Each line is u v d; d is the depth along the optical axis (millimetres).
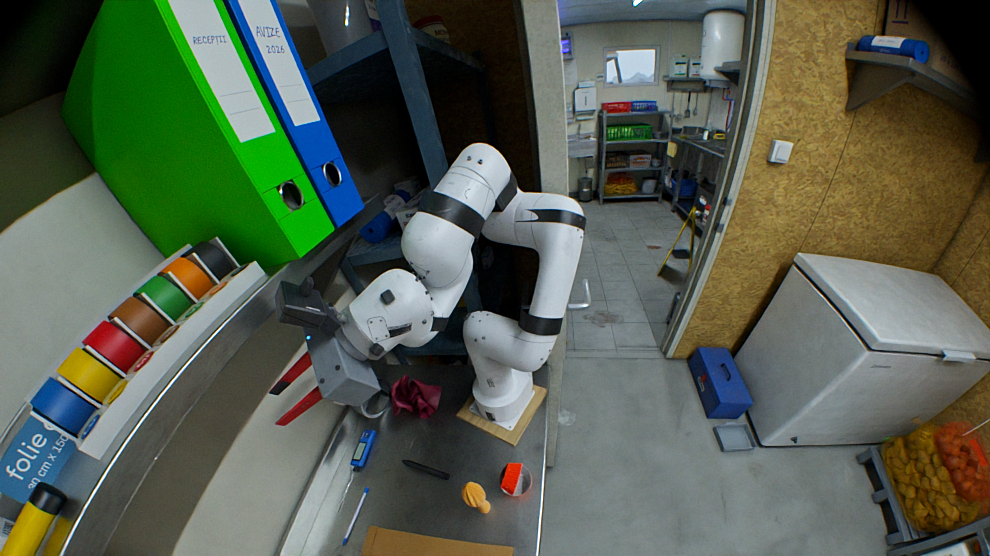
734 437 1196
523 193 352
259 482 466
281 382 342
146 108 135
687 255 2318
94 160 167
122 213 229
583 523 1157
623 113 2544
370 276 801
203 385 193
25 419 111
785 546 818
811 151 584
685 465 1193
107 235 217
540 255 351
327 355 294
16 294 124
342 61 313
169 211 230
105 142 153
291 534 509
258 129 191
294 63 204
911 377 509
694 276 1201
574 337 1929
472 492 407
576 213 313
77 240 182
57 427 111
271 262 277
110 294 233
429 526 521
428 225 282
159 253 289
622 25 1999
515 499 522
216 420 392
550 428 1021
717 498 1051
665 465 1222
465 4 569
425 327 333
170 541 296
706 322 1339
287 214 242
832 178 607
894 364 514
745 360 1256
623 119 2855
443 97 824
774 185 738
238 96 163
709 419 1301
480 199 301
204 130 159
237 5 124
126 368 170
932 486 440
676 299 1636
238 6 126
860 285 629
